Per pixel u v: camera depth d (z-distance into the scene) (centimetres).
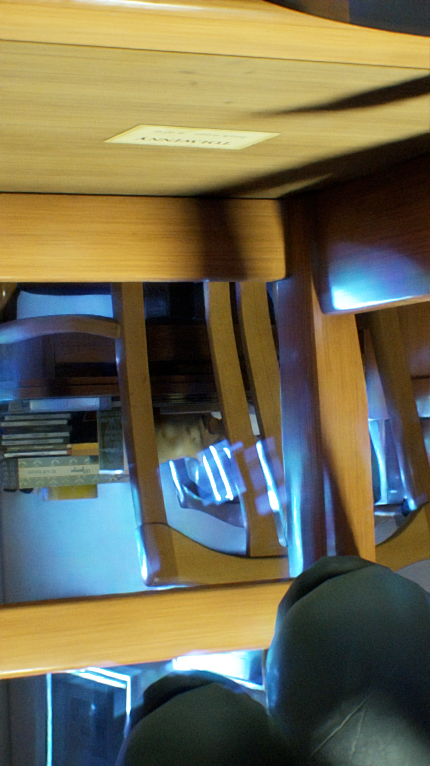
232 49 47.0
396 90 53.3
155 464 197.4
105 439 256.6
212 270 74.8
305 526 75.8
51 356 244.8
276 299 216.7
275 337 267.0
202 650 73.0
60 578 498.1
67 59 46.8
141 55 46.7
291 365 76.7
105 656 70.9
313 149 63.8
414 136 61.9
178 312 282.6
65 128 57.1
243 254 75.5
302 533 76.1
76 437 303.7
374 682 9.2
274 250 76.2
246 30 46.6
